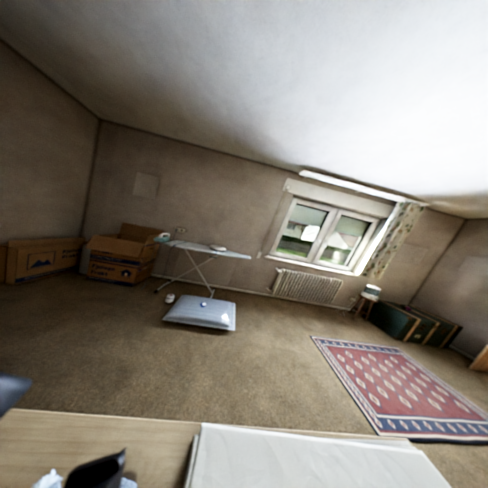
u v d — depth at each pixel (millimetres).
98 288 1497
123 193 1792
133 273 1628
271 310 1820
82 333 973
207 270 2075
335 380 1037
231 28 647
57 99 1258
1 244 1250
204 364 944
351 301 2333
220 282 2127
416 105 791
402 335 1744
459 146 981
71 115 1379
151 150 1709
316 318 1868
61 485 190
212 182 1824
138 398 705
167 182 1794
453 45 558
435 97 736
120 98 1229
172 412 681
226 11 599
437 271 2227
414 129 931
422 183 1495
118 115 1474
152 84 1024
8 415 237
